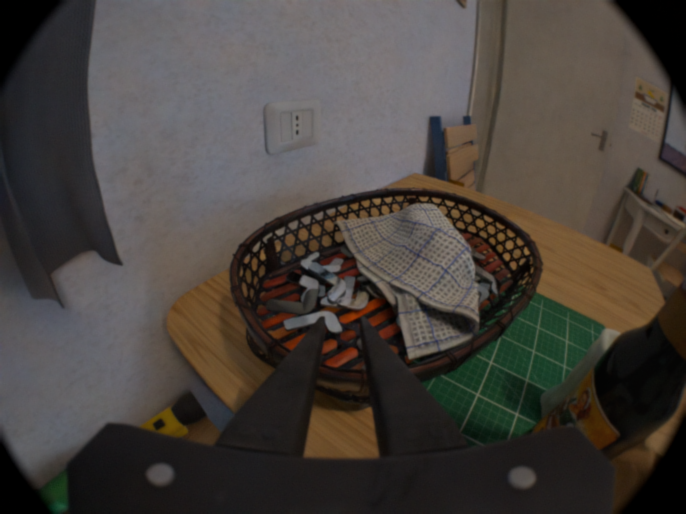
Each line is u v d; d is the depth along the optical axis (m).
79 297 0.241
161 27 0.195
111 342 0.292
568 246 0.512
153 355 0.356
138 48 0.190
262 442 0.060
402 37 0.522
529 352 0.287
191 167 0.311
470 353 0.184
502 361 0.280
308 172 0.485
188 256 0.358
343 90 0.462
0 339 0.150
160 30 0.196
